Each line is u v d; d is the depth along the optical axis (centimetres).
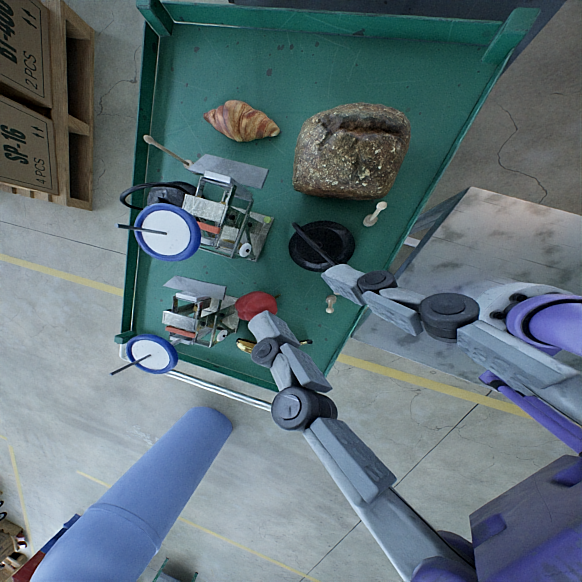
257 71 32.6
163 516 104.8
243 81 33.4
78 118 118.4
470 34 25.9
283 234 39.3
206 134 37.0
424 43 27.7
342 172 28.0
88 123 118.1
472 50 27.0
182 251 24.1
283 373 6.2
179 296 33.4
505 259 38.9
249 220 33.5
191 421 154.4
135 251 46.9
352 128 25.8
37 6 90.9
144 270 48.7
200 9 30.3
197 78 34.7
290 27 29.9
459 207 38.1
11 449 276.1
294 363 6.3
